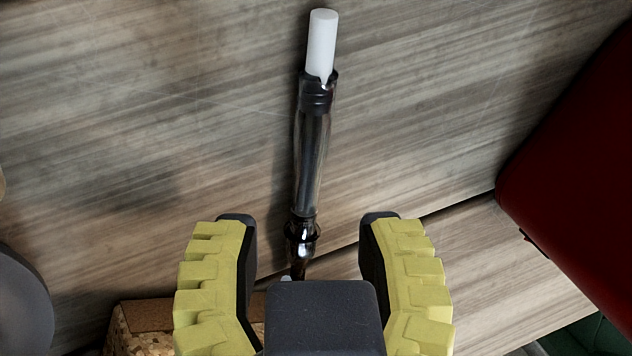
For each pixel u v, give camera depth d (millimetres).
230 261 218
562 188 298
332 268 317
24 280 233
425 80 275
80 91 216
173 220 262
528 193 310
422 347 186
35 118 215
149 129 235
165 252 270
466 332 402
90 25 206
